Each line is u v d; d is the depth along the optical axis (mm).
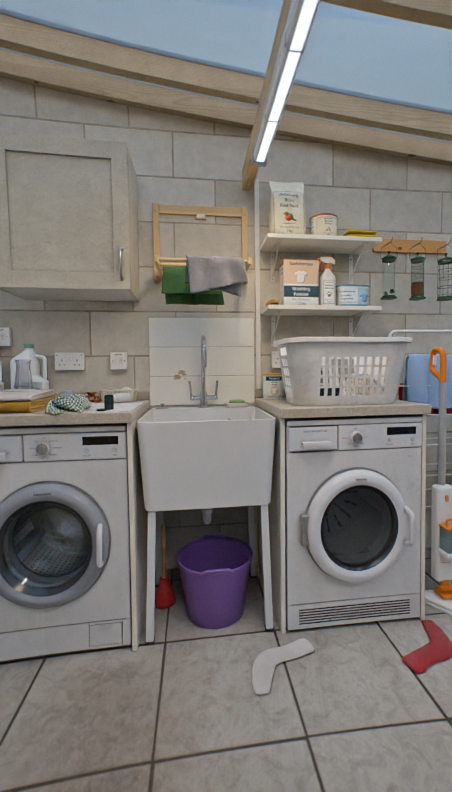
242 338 2089
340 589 1587
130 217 1745
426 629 1572
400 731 1159
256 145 1581
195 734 1151
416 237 2211
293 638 1544
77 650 1472
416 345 2238
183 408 1980
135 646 1484
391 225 2187
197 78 1780
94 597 1470
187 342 2049
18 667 1427
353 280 2169
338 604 1590
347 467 1569
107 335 1996
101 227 1693
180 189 2017
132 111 1968
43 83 1880
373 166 2158
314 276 1985
